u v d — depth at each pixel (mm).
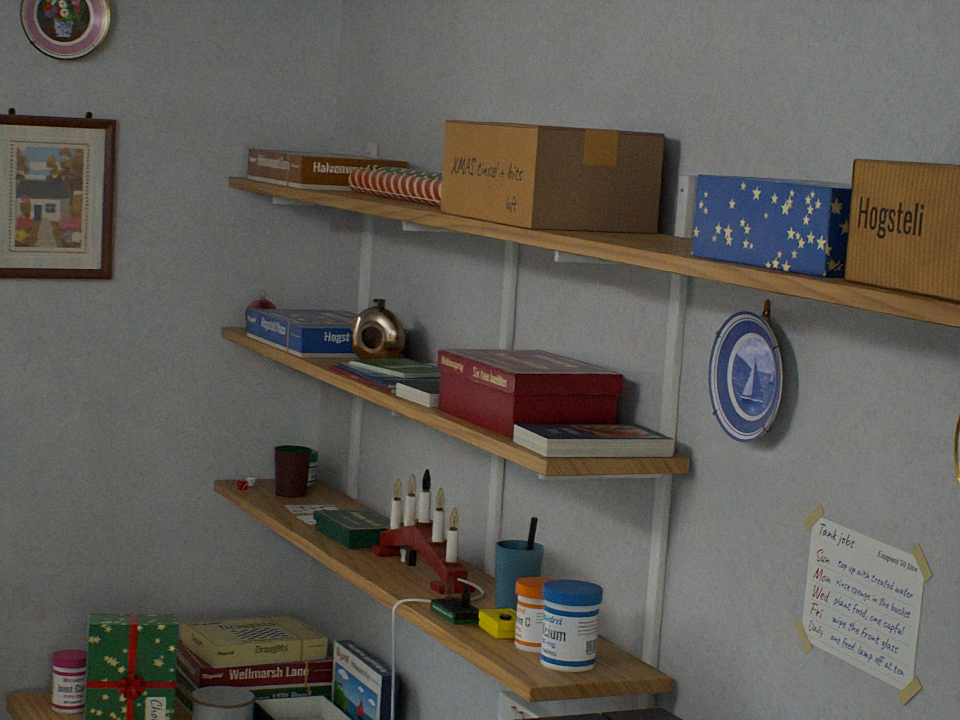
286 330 3286
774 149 2330
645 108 2612
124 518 3604
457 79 3169
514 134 2495
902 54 2107
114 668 3261
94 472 3568
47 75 3433
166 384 3603
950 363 2029
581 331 2772
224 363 3645
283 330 3299
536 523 2758
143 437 3598
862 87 2172
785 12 2311
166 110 3532
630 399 2642
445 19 3214
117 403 3568
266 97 3609
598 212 2485
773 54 2334
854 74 2186
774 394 2297
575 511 2784
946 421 2034
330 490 3596
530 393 2534
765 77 2349
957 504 2017
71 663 3409
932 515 2054
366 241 3494
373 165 3266
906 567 2091
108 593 3611
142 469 3606
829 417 2224
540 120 2895
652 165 2507
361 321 3196
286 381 3703
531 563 2767
